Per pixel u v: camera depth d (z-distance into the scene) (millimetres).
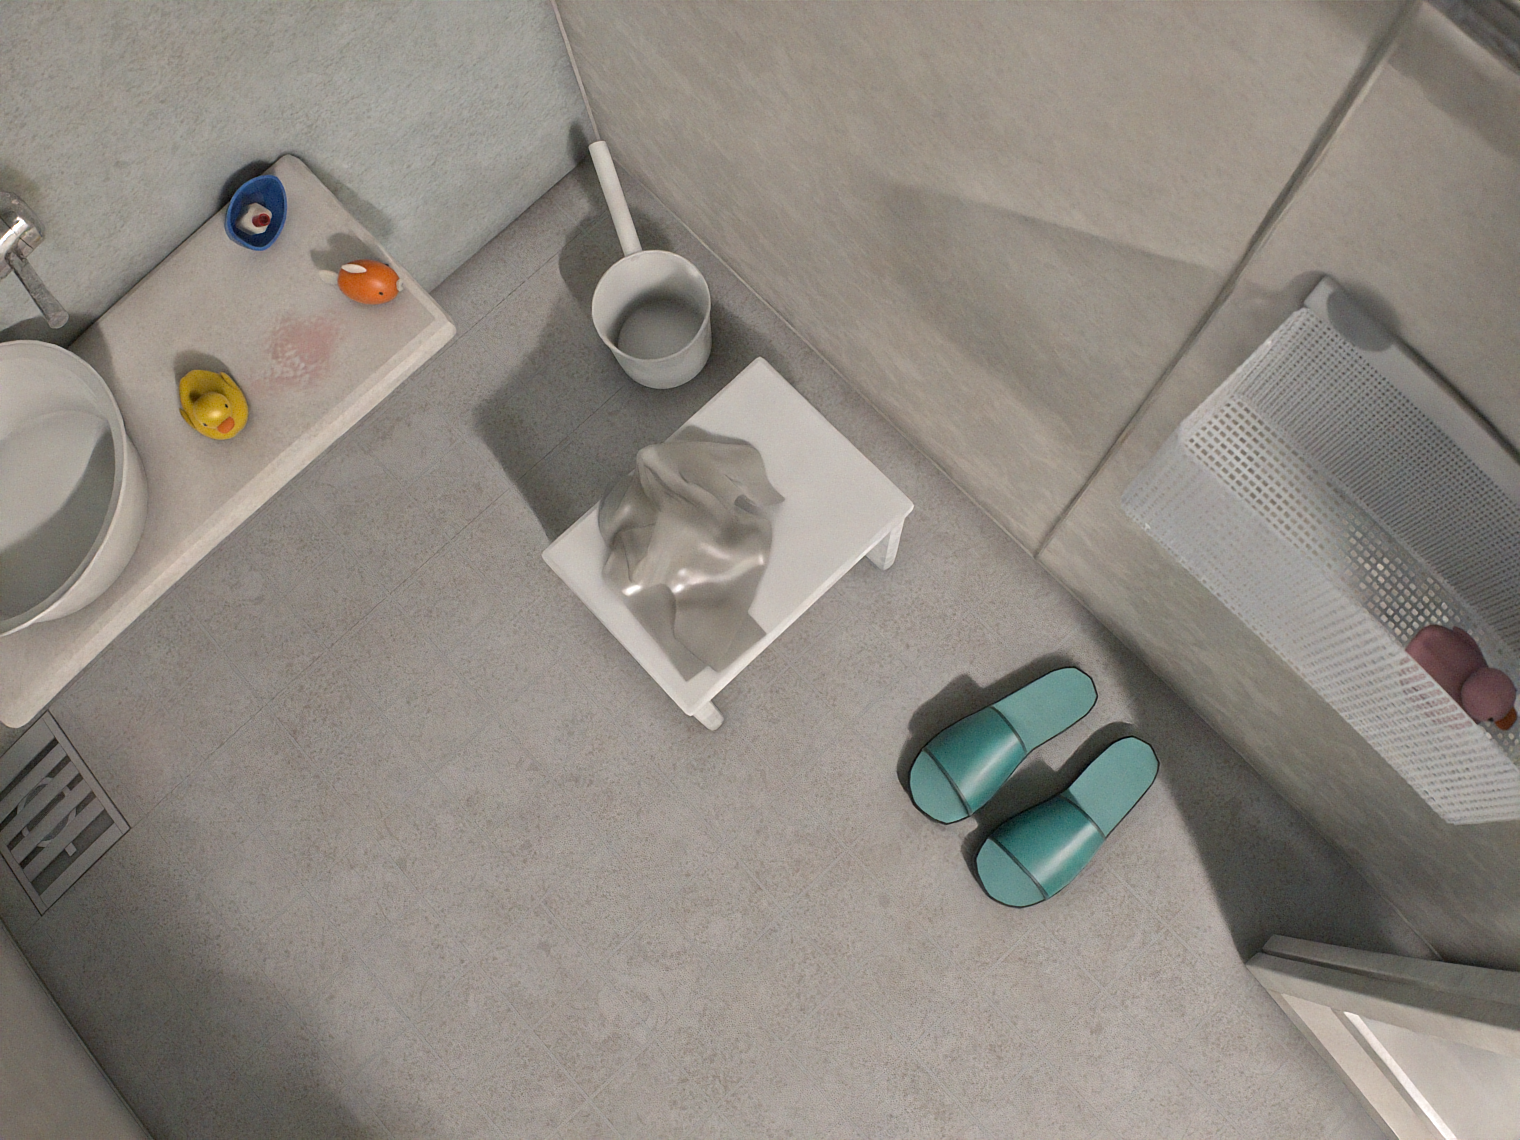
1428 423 664
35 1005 1364
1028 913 1339
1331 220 610
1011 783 1373
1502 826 939
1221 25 568
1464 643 720
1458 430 637
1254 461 789
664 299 1540
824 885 1365
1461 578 741
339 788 1436
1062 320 937
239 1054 1374
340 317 1150
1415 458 698
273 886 1416
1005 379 1109
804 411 1223
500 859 1401
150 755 1465
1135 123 685
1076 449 1099
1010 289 968
